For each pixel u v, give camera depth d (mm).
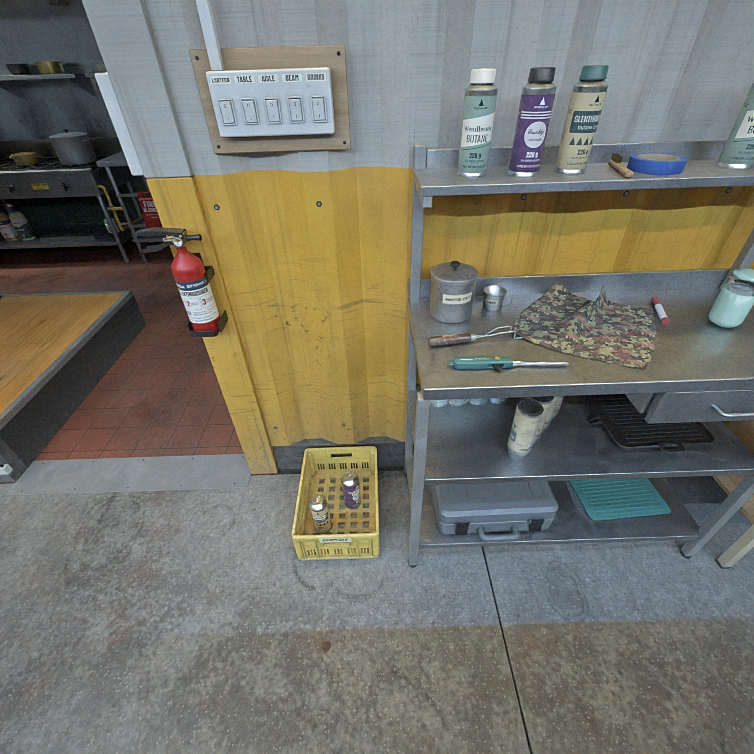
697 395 928
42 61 3041
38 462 1852
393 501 1644
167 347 2582
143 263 3685
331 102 895
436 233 1140
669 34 871
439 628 1275
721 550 1449
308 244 1151
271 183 1076
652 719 1089
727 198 1089
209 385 2266
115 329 2481
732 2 867
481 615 1302
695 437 1201
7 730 1106
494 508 1302
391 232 1153
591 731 1073
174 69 891
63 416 2049
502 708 1116
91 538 1550
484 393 906
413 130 974
